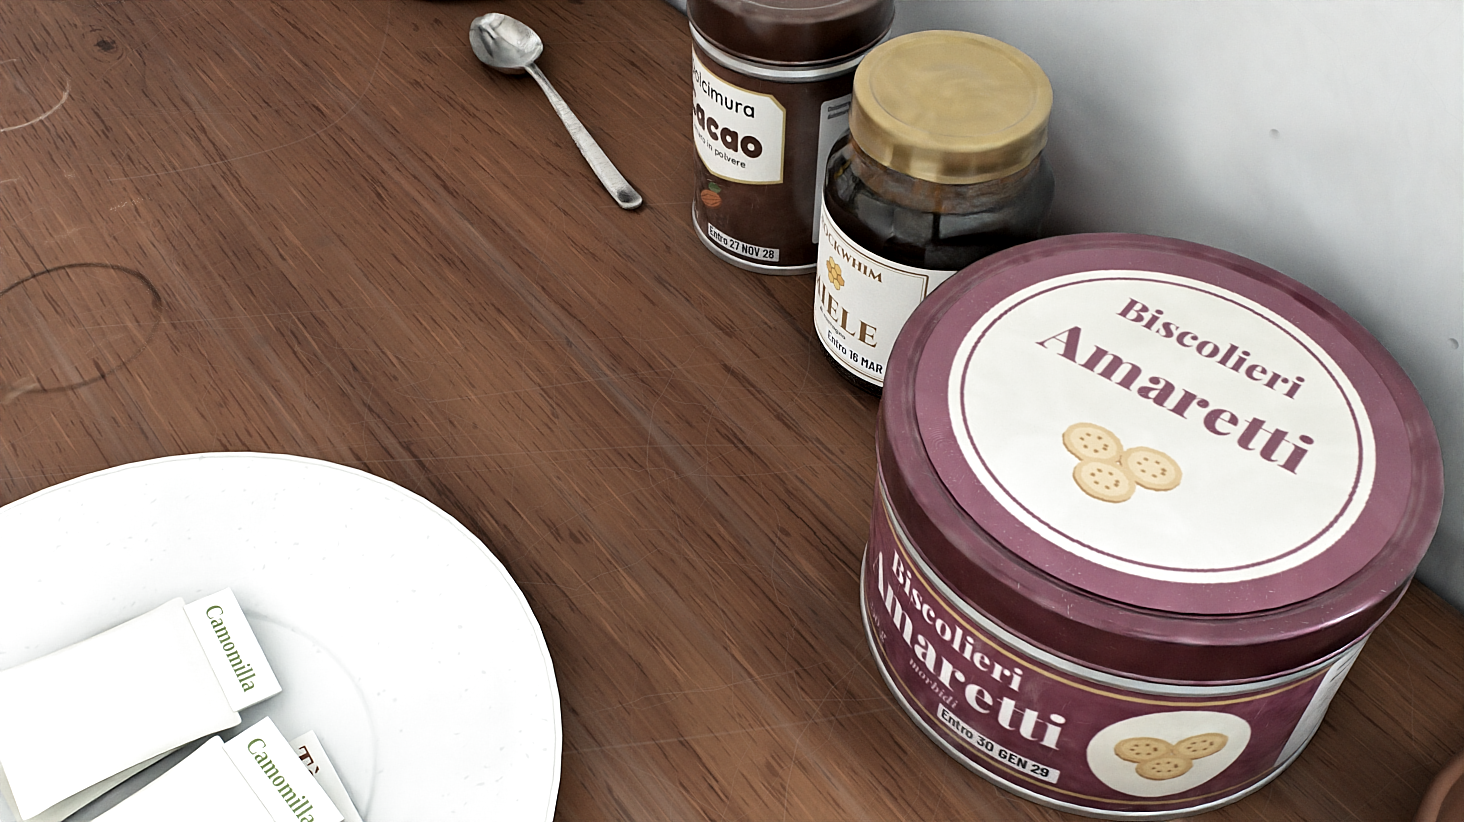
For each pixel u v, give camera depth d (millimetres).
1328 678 374
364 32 654
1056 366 397
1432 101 387
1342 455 377
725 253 553
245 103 618
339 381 511
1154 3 449
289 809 384
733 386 512
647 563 460
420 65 638
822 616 448
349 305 537
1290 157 433
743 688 430
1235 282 420
